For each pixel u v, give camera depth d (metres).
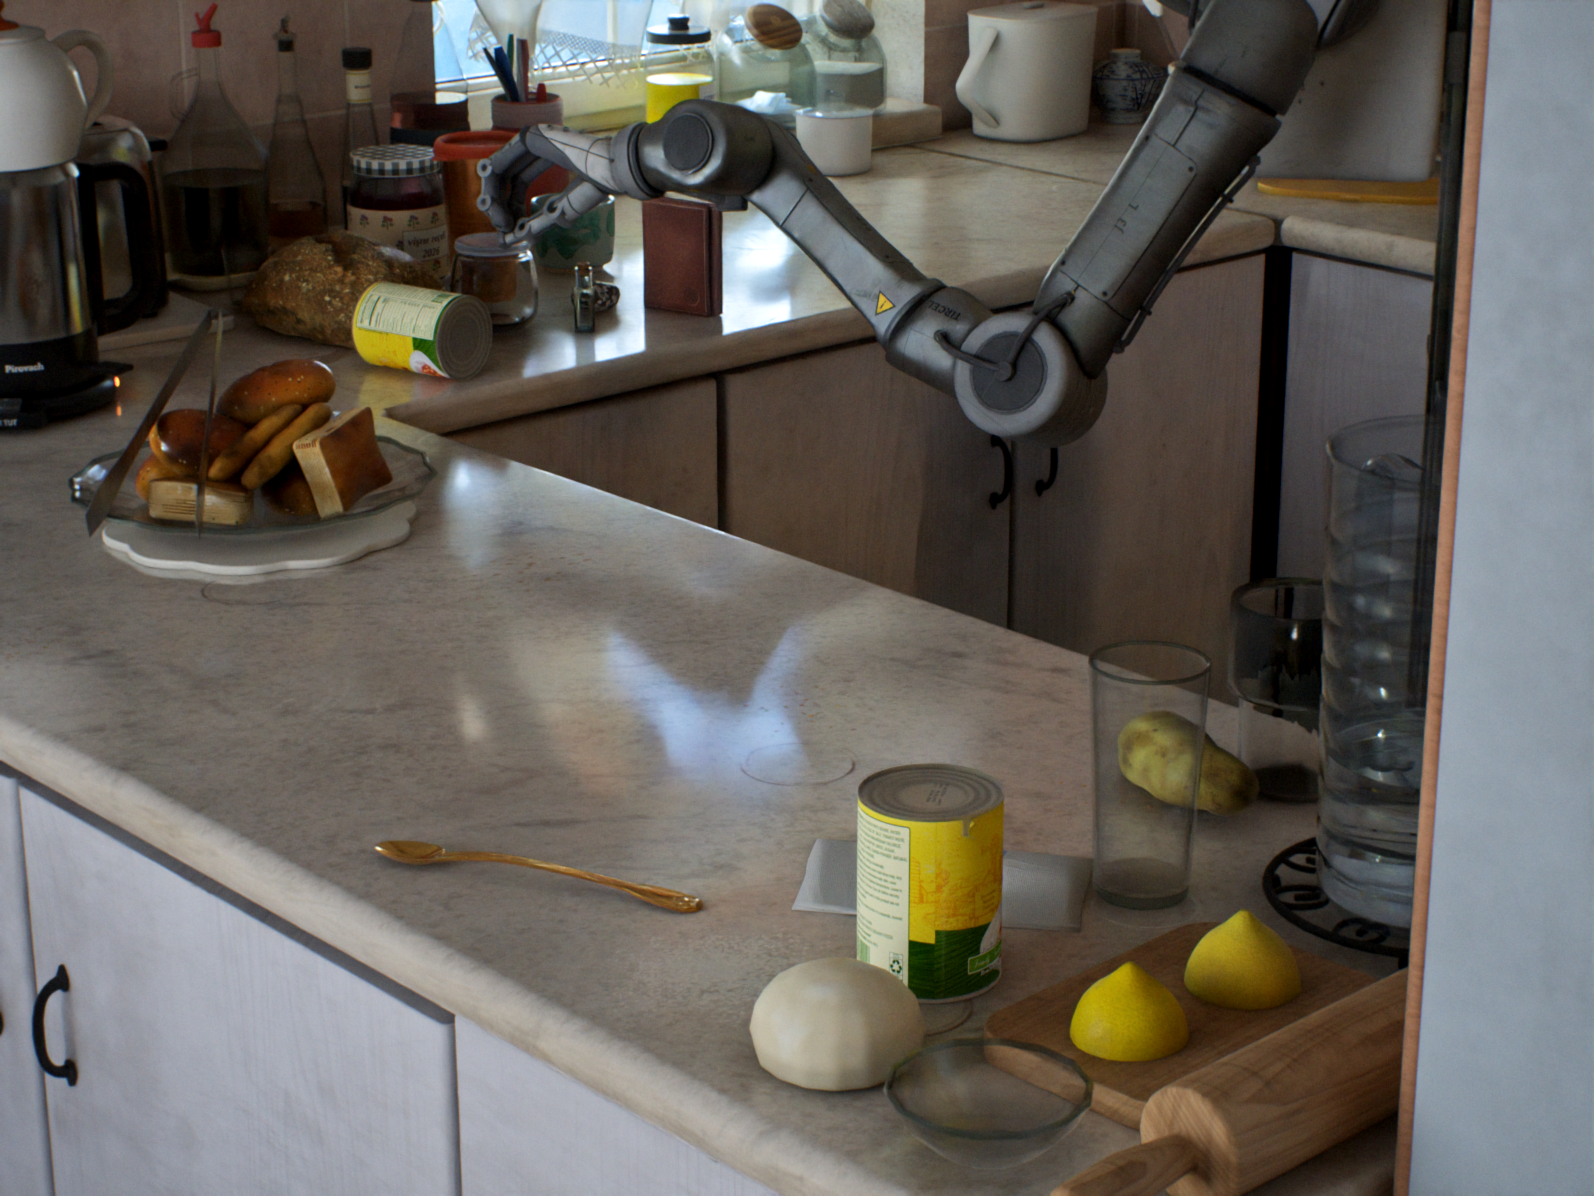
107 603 2.180
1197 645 3.544
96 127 2.868
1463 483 1.290
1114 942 1.651
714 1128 1.480
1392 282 3.369
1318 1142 1.402
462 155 2.953
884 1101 1.483
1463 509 1.293
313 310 2.856
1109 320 2.474
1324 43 2.430
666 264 2.989
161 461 2.294
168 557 2.256
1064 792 1.849
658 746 1.920
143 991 1.915
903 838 1.555
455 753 1.910
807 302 3.039
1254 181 3.609
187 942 1.858
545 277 3.144
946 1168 1.422
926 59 3.869
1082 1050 1.498
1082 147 3.813
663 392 2.908
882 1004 1.494
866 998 1.493
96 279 2.679
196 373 2.783
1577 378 1.237
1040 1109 1.476
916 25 3.863
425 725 1.955
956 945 1.573
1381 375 3.408
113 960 1.937
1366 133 2.570
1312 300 3.457
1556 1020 1.315
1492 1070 1.347
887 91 3.927
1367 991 1.468
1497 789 1.312
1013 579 3.308
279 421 2.302
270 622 2.142
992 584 3.282
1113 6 4.075
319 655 2.078
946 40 3.885
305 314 2.864
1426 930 1.358
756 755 1.906
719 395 2.974
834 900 1.697
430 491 2.436
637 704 1.990
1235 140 2.430
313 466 2.279
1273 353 3.512
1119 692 2.009
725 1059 1.525
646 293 3.013
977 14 3.819
